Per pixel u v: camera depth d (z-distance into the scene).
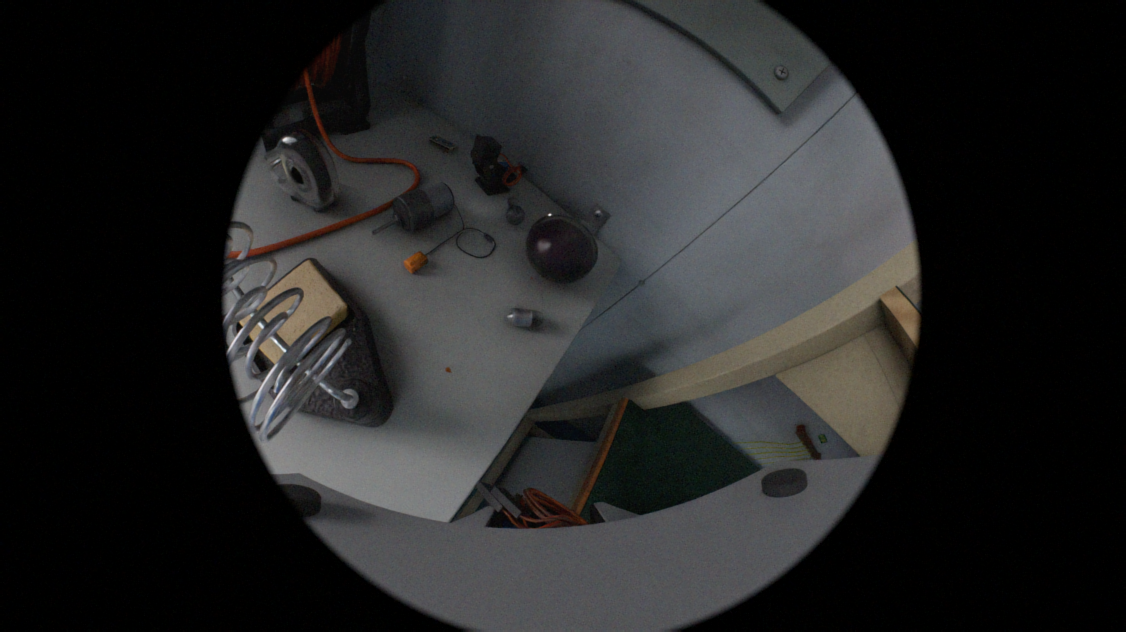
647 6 0.116
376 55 0.264
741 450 0.498
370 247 0.150
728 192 0.216
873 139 0.083
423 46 0.231
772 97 0.122
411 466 0.098
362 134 0.198
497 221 0.243
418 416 0.117
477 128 0.311
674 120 0.198
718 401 0.424
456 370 0.146
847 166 0.118
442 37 0.213
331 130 0.160
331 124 0.153
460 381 0.144
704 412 0.469
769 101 0.129
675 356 0.409
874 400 0.077
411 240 0.176
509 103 0.263
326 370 0.059
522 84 0.238
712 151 0.199
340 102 0.200
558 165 0.298
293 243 0.105
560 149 0.281
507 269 0.217
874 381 0.084
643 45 0.156
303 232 0.116
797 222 0.187
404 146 0.228
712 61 0.138
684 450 0.347
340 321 0.108
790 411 0.334
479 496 0.539
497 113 0.281
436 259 0.181
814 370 0.149
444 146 0.256
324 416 0.074
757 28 0.086
